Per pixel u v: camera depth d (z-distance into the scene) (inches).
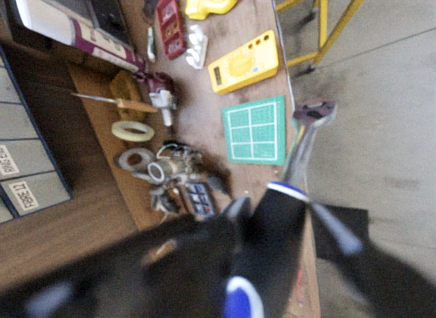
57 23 7.08
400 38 20.98
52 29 7.15
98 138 14.78
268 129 8.12
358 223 32.52
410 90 22.18
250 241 2.19
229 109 9.18
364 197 30.44
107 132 15.69
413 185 25.36
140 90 14.65
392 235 29.43
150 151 16.83
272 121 7.85
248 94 8.26
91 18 9.39
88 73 14.89
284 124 7.53
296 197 2.39
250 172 9.94
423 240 26.66
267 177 9.28
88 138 14.38
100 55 9.70
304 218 2.21
